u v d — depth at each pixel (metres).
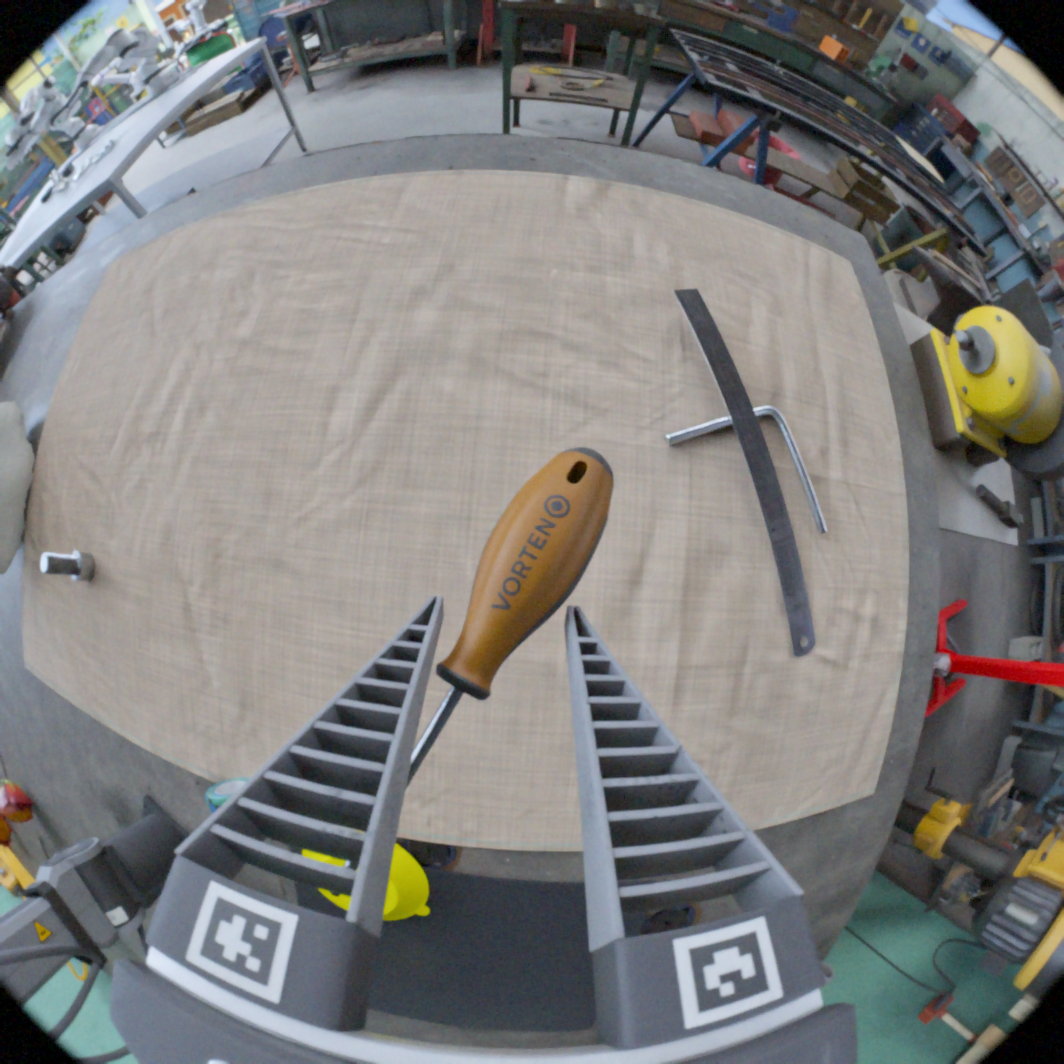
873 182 1.060
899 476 0.299
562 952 0.239
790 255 0.321
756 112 0.691
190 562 0.266
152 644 0.256
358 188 0.310
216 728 0.252
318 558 0.271
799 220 0.334
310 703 0.260
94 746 0.237
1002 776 0.479
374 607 0.269
